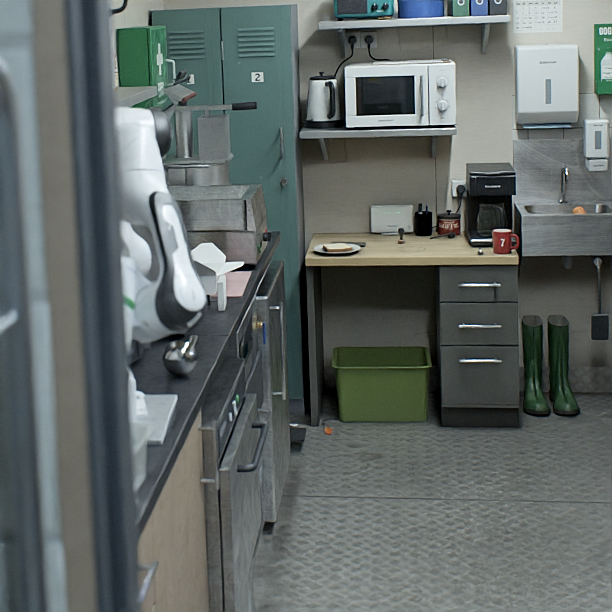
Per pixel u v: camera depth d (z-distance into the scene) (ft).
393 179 18.458
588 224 16.917
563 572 12.784
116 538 3.823
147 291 7.202
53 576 3.694
